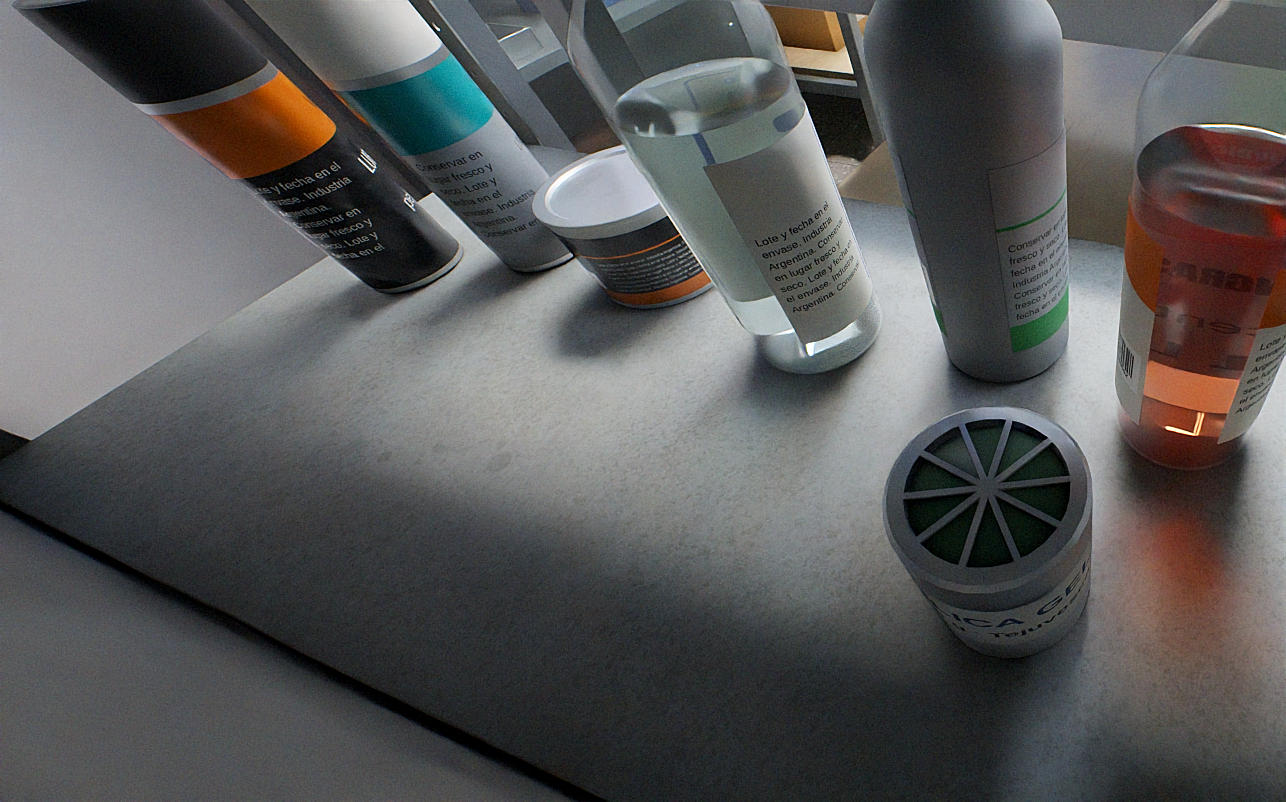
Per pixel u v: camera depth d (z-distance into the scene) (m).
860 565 0.288
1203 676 0.258
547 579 0.279
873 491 0.314
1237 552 0.295
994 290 0.295
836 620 0.271
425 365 0.366
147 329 0.724
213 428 0.332
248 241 0.796
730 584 0.280
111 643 0.186
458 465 0.319
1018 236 0.273
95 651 0.174
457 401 0.347
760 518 0.303
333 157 0.349
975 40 0.205
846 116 1.614
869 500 0.310
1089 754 0.239
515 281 0.418
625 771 0.230
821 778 0.231
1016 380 0.358
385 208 0.379
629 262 0.367
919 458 0.212
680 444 0.330
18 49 0.593
